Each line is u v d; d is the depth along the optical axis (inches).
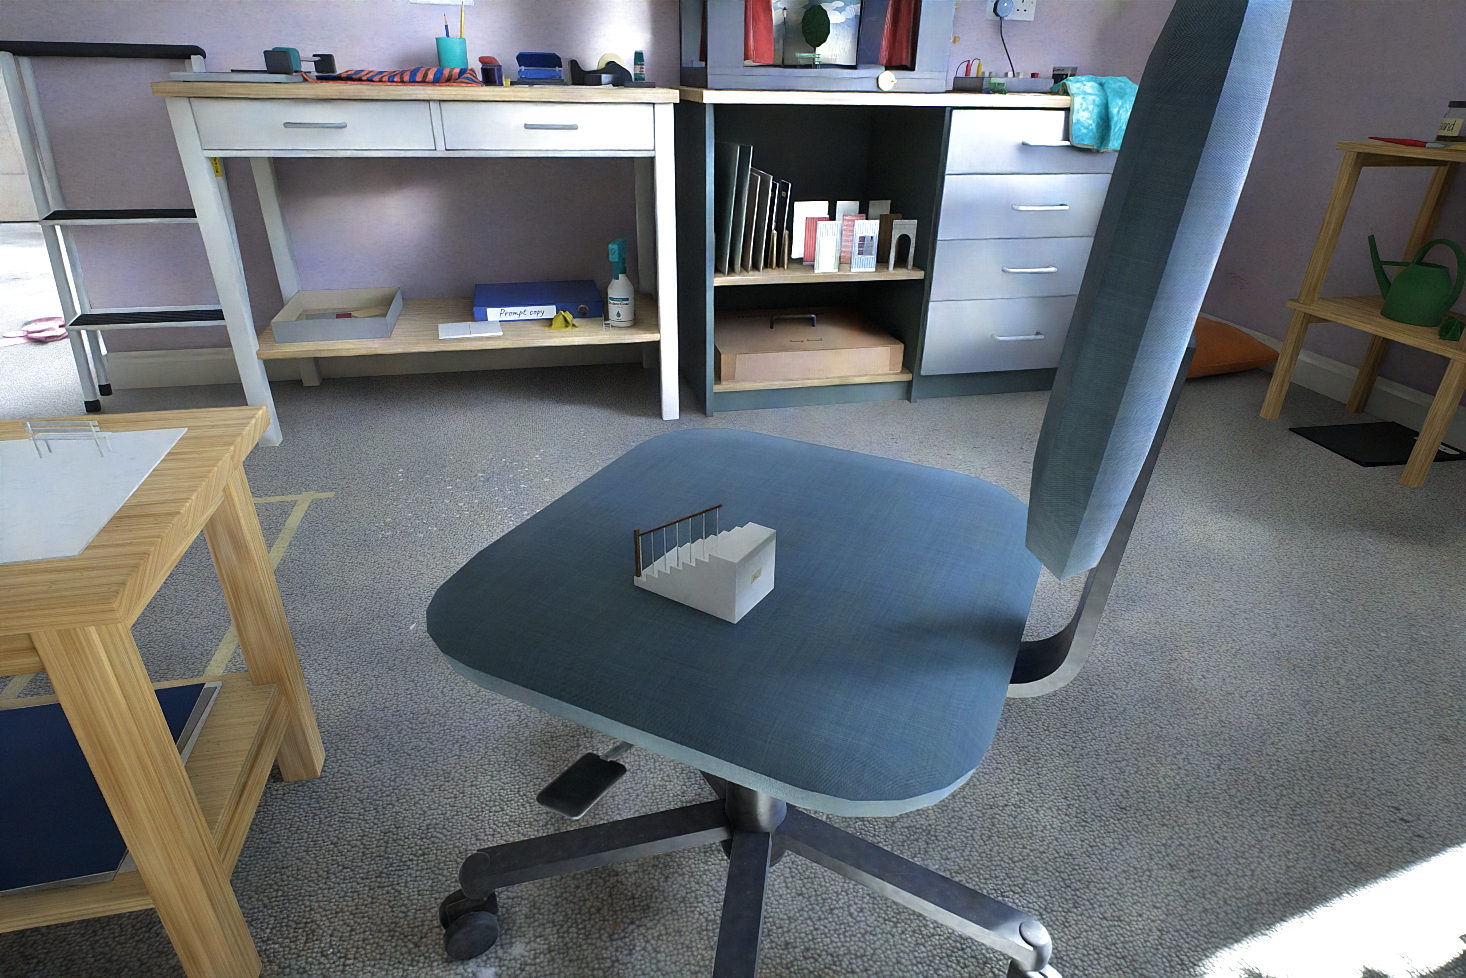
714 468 31.00
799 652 21.20
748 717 19.21
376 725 42.63
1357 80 84.73
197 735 33.55
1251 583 56.25
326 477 68.25
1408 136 80.24
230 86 60.50
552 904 33.66
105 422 31.38
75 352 77.91
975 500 29.11
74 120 75.43
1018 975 29.47
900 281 85.98
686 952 31.92
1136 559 58.81
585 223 89.23
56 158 76.41
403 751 41.04
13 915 26.42
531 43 80.63
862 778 18.07
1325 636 50.98
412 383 88.95
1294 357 80.88
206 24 74.42
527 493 66.31
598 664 20.83
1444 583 56.69
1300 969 31.75
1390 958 32.21
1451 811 38.82
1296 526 63.64
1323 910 34.04
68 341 100.12
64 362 93.12
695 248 79.57
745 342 83.70
